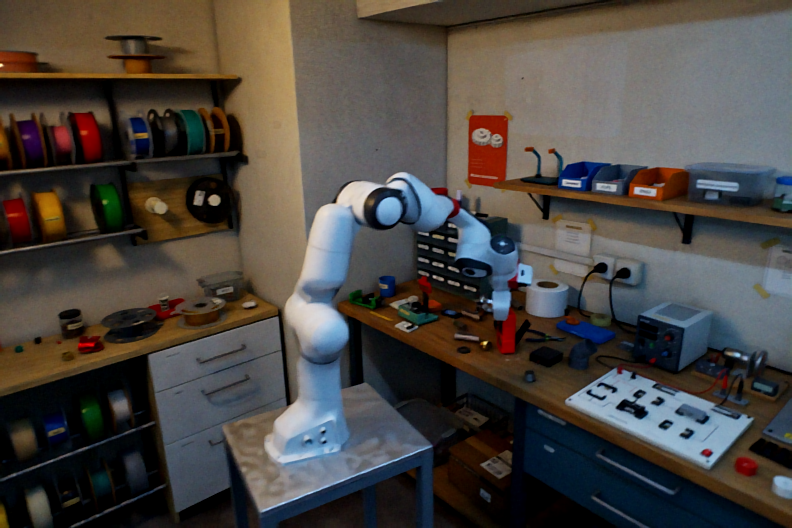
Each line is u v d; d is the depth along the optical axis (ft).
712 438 4.122
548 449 5.044
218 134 7.247
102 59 6.724
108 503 7.829
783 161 4.868
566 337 6.026
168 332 6.928
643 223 5.982
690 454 3.947
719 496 3.884
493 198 7.563
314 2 6.180
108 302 7.377
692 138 5.413
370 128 7.066
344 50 6.567
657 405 4.560
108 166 6.437
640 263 6.021
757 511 3.600
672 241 5.778
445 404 8.331
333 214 4.115
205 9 7.384
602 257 6.289
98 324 7.244
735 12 4.914
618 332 6.116
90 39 6.598
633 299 6.260
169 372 6.801
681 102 5.423
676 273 5.816
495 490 6.378
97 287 7.246
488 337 6.079
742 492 3.650
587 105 6.200
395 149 7.415
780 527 3.607
